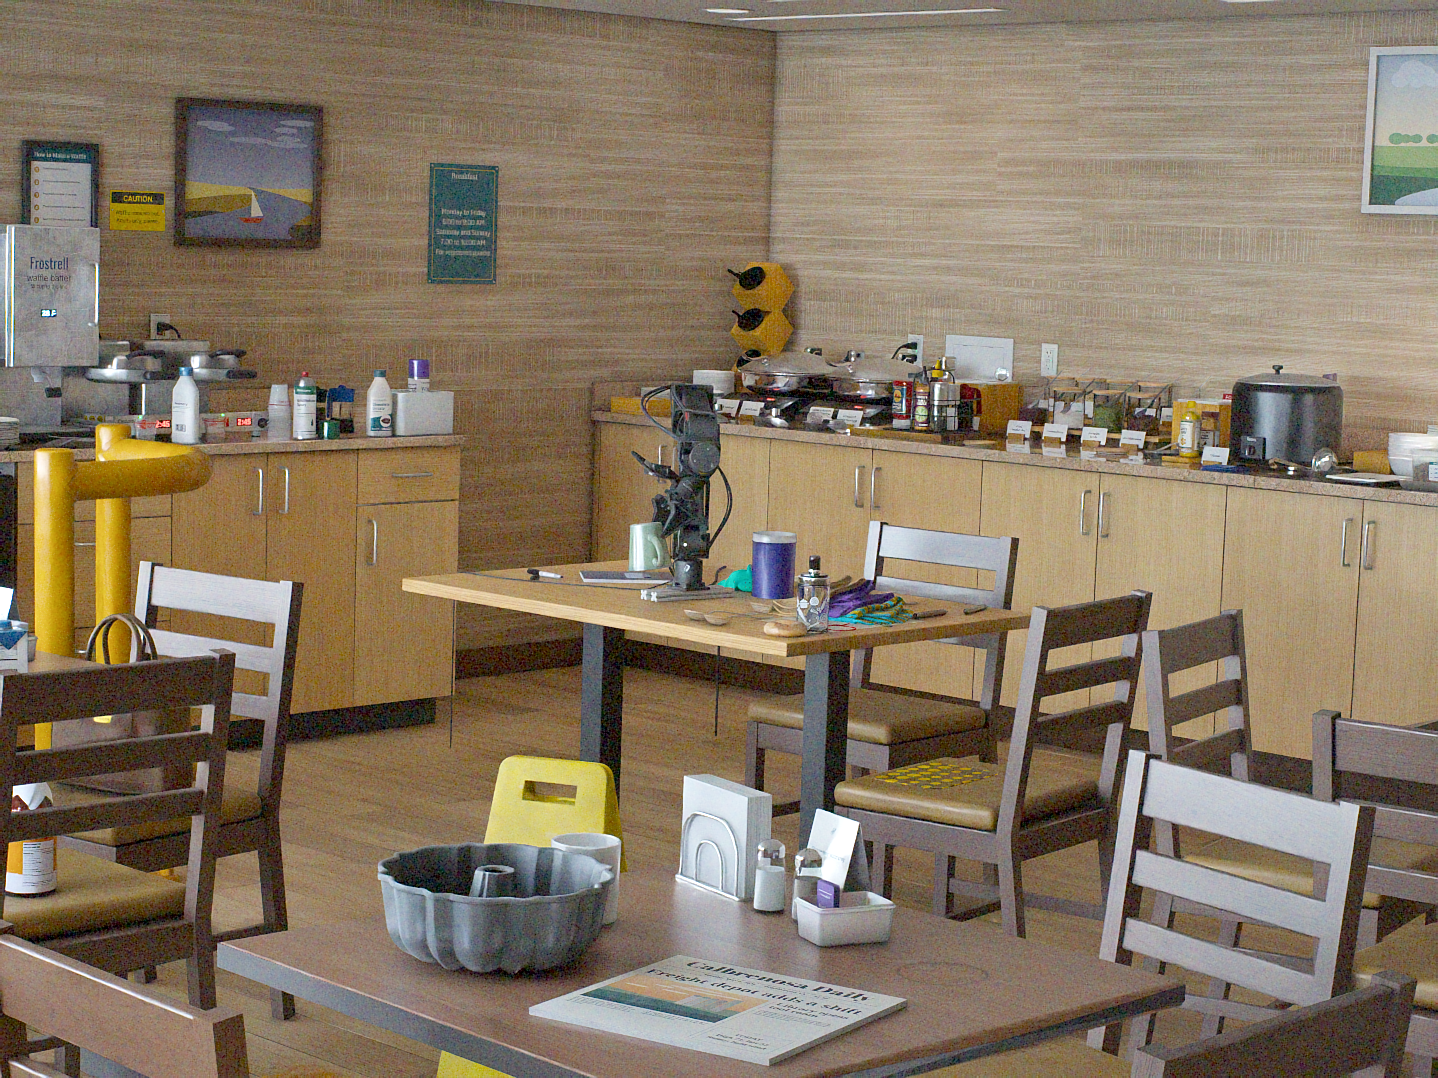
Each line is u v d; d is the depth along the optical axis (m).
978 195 10.022
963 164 10.062
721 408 9.817
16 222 8.451
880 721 6.535
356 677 8.617
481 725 8.959
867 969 3.182
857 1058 2.837
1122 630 5.762
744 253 10.649
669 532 6.033
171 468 5.999
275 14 9.036
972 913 5.871
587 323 10.121
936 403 9.220
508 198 9.802
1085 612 5.619
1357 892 3.642
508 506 9.944
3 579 7.699
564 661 10.192
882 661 9.302
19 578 7.751
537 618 10.094
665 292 10.379
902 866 7.150
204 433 8.508
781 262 10.700
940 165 10.135
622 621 6.022
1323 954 3.652
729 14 9.905
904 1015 2.999
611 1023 2.907
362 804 7.687
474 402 9.786
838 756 6.164
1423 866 5.224
